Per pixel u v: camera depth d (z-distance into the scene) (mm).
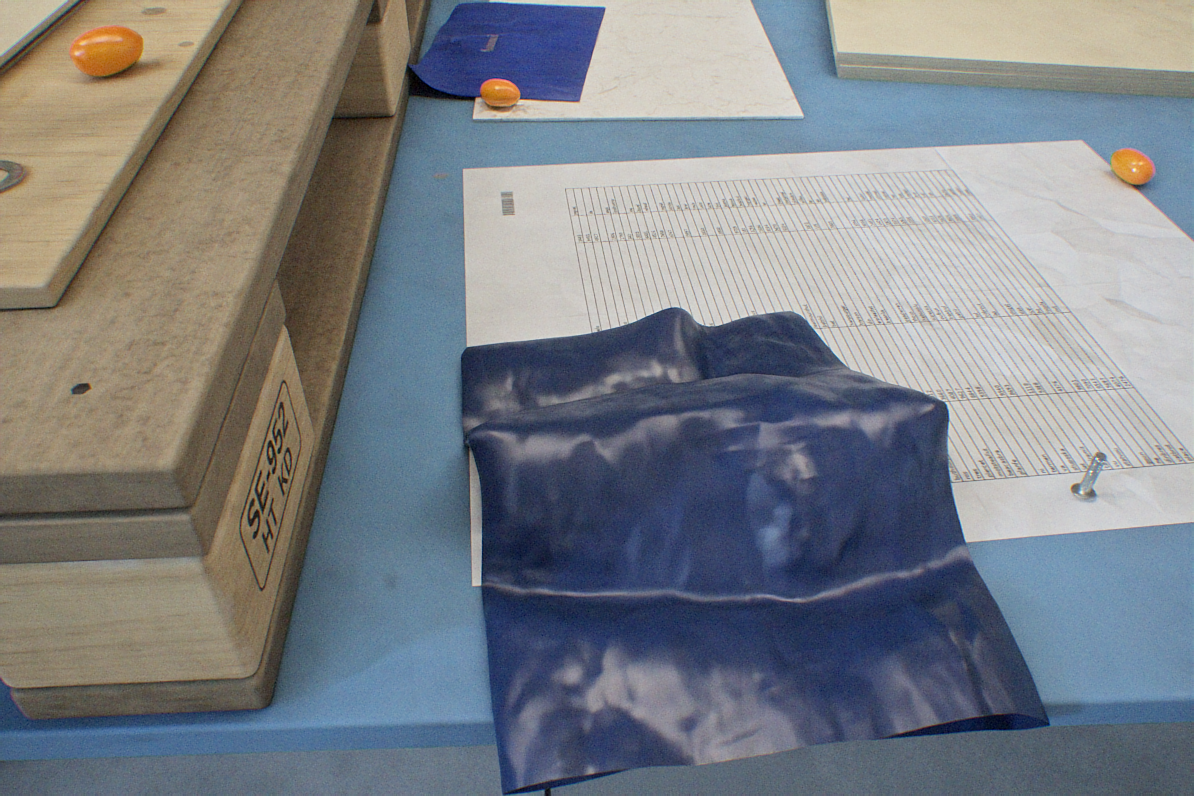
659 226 702
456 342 594
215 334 361
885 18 969
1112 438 534
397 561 463
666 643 407
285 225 445
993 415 547
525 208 719
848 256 674
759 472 447
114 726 395
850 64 906
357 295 606
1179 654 427
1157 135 826
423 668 418
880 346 595
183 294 381
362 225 657
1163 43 925
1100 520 487
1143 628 438
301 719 399
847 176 763
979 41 923
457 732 404
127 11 587
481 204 723
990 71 894
